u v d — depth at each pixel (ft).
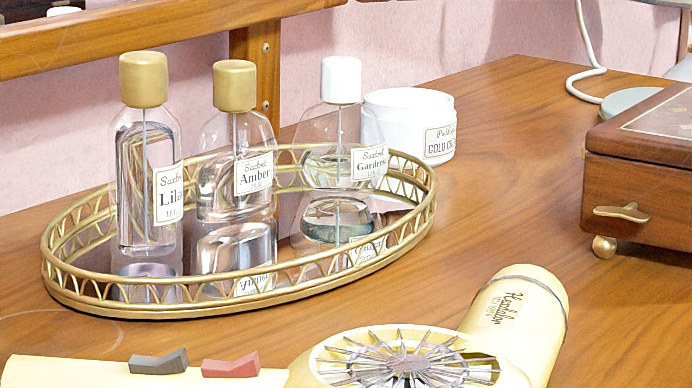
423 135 3.577
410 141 3.578
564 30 5.369
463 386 2.087
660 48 6.086
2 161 3.310
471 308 2.399
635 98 3.923
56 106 3.411
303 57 4.135
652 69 6.063
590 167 2.956
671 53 6.186
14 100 3.304
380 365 2.123
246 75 2.964
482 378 2.154
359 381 2.071
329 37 4.216
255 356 2.125
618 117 3.043
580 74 4.549
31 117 3.355
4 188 3.331
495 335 2.221
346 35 4.281
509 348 2.192
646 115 3.063
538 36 5.219
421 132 3.574
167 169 2.761
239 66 2.965
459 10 4.756
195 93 3.795
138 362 2.137
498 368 2.137
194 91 3.790
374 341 2.243
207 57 3.805
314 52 4.172
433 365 2.116
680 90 3.283
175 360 2.120
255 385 2.108
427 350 2.251
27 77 3.321
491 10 4.920
